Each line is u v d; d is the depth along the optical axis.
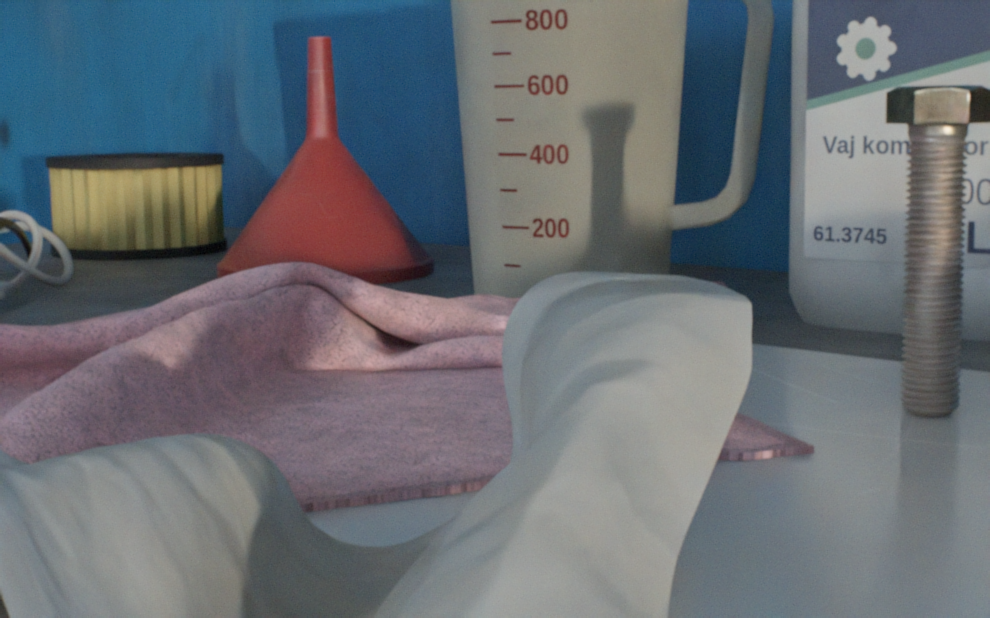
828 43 0.552
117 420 0.352
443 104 0.913
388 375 0.454
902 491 0.321
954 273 0.388
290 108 1.014
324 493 0.317
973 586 0.258
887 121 0.390
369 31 0.951
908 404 0.397
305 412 0.401
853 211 0.554
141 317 0.435
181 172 0.861
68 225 0.862
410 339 0.487
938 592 0.255
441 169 0.920
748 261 0.773
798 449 0.354
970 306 0.532
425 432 0.375
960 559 0.273
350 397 0.421
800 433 0.378
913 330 0.391
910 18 0.532
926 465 0.343
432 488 0.320
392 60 0.939
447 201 0.920
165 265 0.821
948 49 0.525
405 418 0.392
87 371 0.359
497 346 0.460
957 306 0.389
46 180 1.244
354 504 0.314
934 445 0.363
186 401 0.387
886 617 0.243
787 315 0.603
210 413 0.392
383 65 0.946
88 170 0.847
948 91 0.375
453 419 0.389
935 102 0.376
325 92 0.750
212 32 1.064
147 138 1.135
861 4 0.542
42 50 1.224
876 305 0.554
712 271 0.760
